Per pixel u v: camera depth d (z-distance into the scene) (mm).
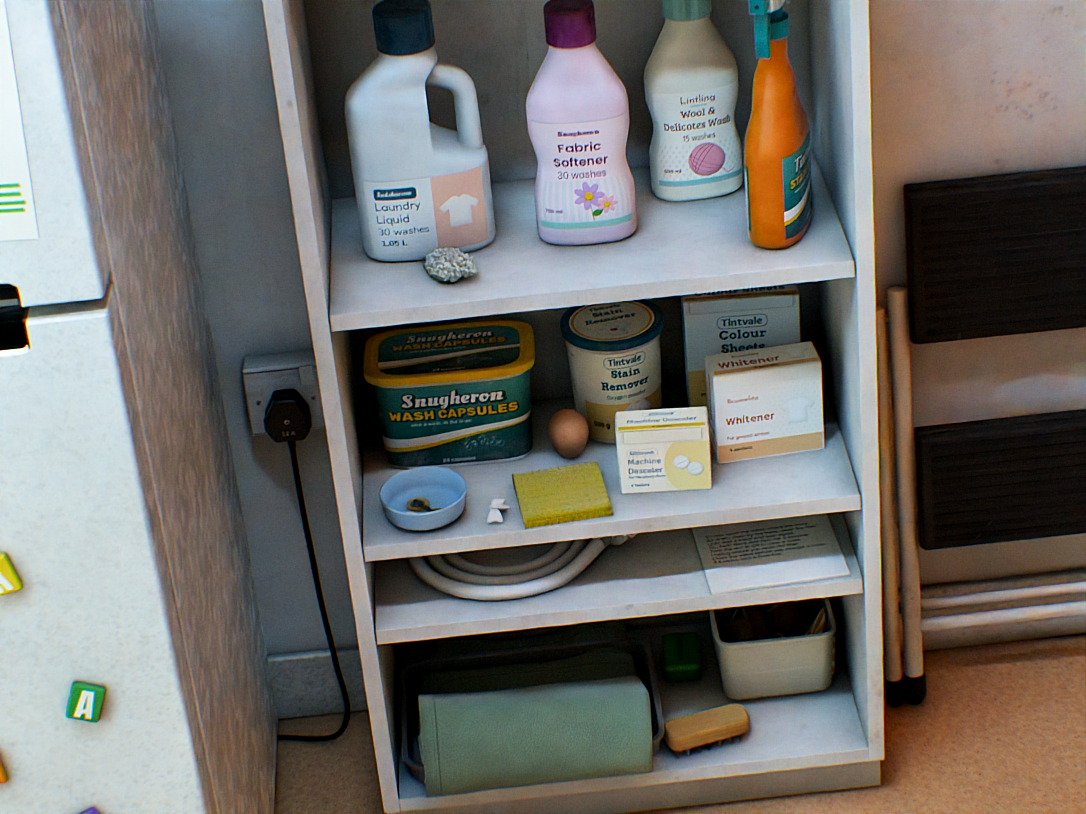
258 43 2587
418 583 2701
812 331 2785
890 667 2905
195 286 2590
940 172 2710
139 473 2091
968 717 2902
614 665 2868
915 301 2730
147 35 2417
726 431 2638
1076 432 2792
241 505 2867
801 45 2613
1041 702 2914
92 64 2056
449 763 2680
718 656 2848
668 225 2546
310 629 2960
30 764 2231
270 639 2963
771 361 2619
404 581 2706
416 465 2695
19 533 2109
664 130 2552
